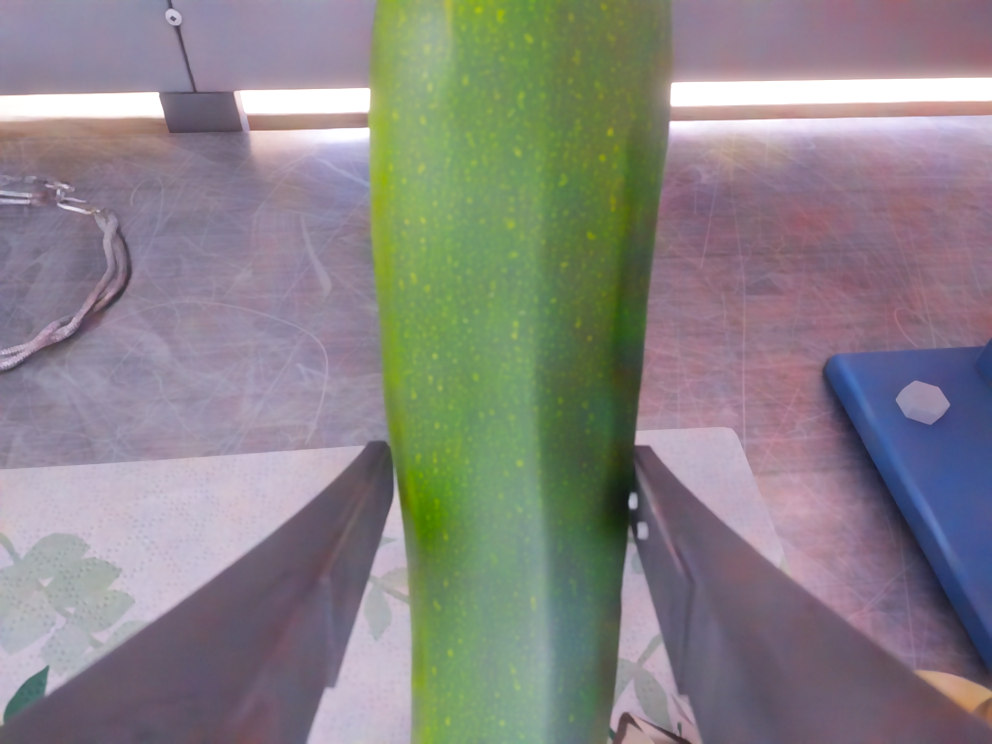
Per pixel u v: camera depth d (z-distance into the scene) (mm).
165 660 74
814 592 224
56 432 258
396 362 118
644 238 118
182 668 73
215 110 399
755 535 236
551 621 116
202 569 223
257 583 89
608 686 127
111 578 220
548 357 110
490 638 117
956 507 232
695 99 445
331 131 407
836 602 222
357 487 119
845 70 417
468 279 108
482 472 113
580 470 116
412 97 107
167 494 241
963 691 148
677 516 109
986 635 207
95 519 234
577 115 104
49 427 259
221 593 87
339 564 98
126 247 331
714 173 388
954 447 249
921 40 408
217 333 294
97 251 328
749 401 277
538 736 118
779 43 402
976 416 259
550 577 116
